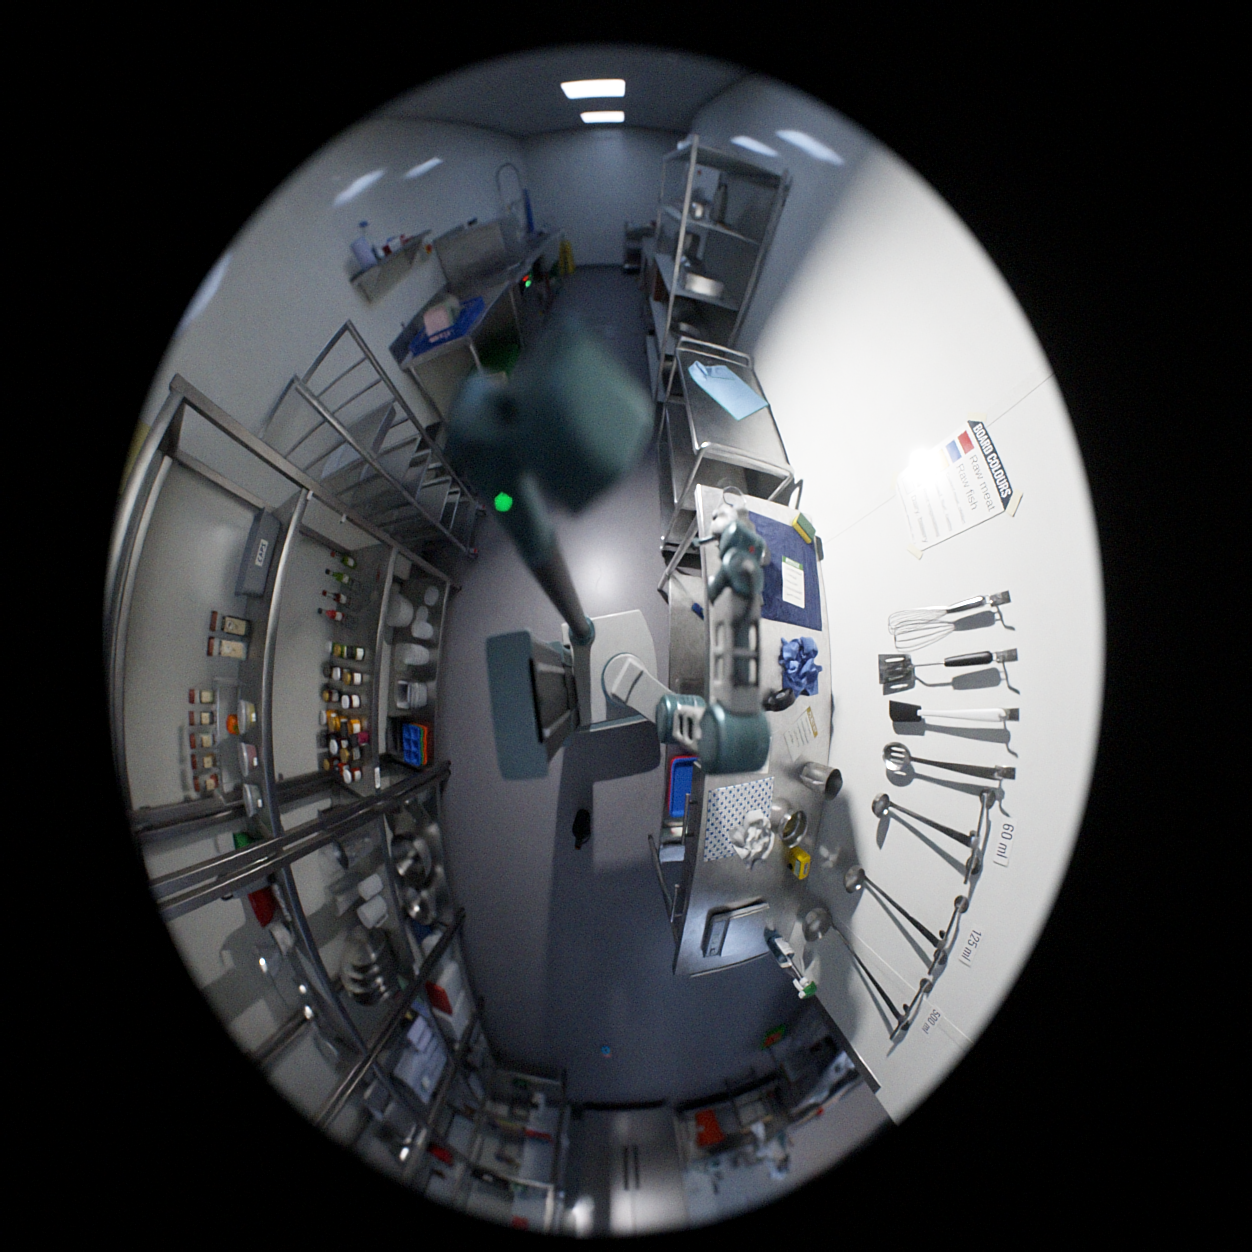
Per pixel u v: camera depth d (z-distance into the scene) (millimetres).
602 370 88
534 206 1287
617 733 1498
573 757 1481
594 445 110
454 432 93
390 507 974
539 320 1787
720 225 441
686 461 1155
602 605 1601
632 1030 1079
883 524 397
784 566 682
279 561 357
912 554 313
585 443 107
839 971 247
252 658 318
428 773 1211
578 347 75
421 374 1171
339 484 801
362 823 656
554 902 1336
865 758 448
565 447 107
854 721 516
